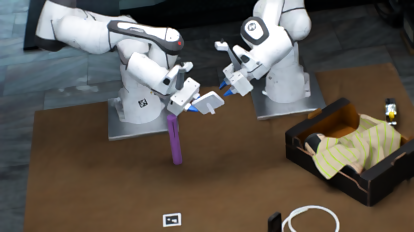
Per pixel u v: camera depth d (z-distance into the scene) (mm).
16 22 6005
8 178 4629
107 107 3656
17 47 5728
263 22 3013
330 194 3091
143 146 3418
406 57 5198
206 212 3077
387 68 3692
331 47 5364
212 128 3469
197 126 3489
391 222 2947
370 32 5462
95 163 3360
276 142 3359
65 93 5234
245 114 3523
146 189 3208
